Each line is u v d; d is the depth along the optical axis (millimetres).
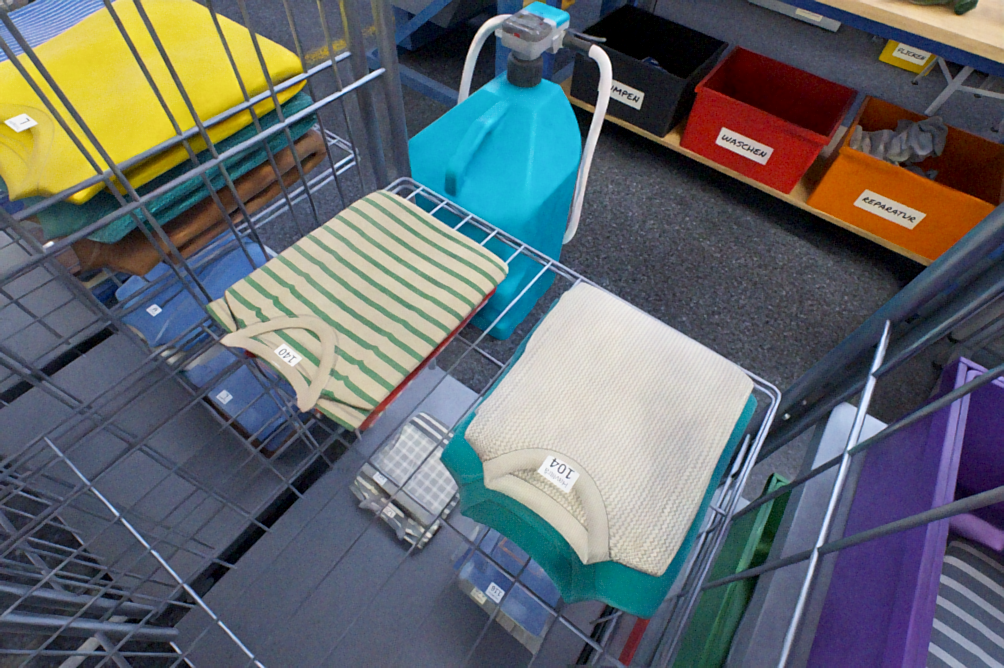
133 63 631
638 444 424
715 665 740
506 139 1269
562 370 453
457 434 479
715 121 1859
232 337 539
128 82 616
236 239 701
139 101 594
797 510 529
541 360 461
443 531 1133
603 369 453
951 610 464
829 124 1992
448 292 591
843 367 556
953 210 1599
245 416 1107
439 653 1001
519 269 1403
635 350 461
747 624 481
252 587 1042
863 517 495
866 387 438
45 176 543
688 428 426
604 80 1264
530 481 423
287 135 601
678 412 433
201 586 1123
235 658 971
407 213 661
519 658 1007
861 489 531
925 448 460
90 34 654
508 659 1004
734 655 469
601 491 406
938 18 1257
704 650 628
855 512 515
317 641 997
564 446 425
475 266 613
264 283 581
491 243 1296
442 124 1315
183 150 595
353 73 719
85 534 1074
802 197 1890
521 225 1255
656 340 470
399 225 650
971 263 411
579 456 421
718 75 1953
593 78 2040
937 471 408
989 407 479
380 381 518
